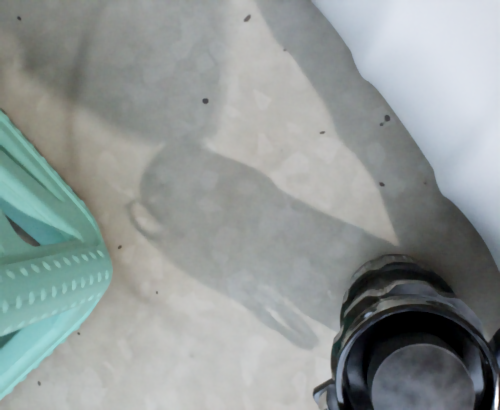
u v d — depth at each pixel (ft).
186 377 0.464
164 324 0.466
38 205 0.406
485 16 0.330
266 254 0.456
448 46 0.337
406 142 0.444
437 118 0.350
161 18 0.464
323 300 0.452
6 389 0.458
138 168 0.467
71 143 0.474
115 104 0.469
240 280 0.459
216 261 0.461
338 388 0.265
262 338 0.457
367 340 0.280
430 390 0.244
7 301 0.298
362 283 0.388
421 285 0.292
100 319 0.472
